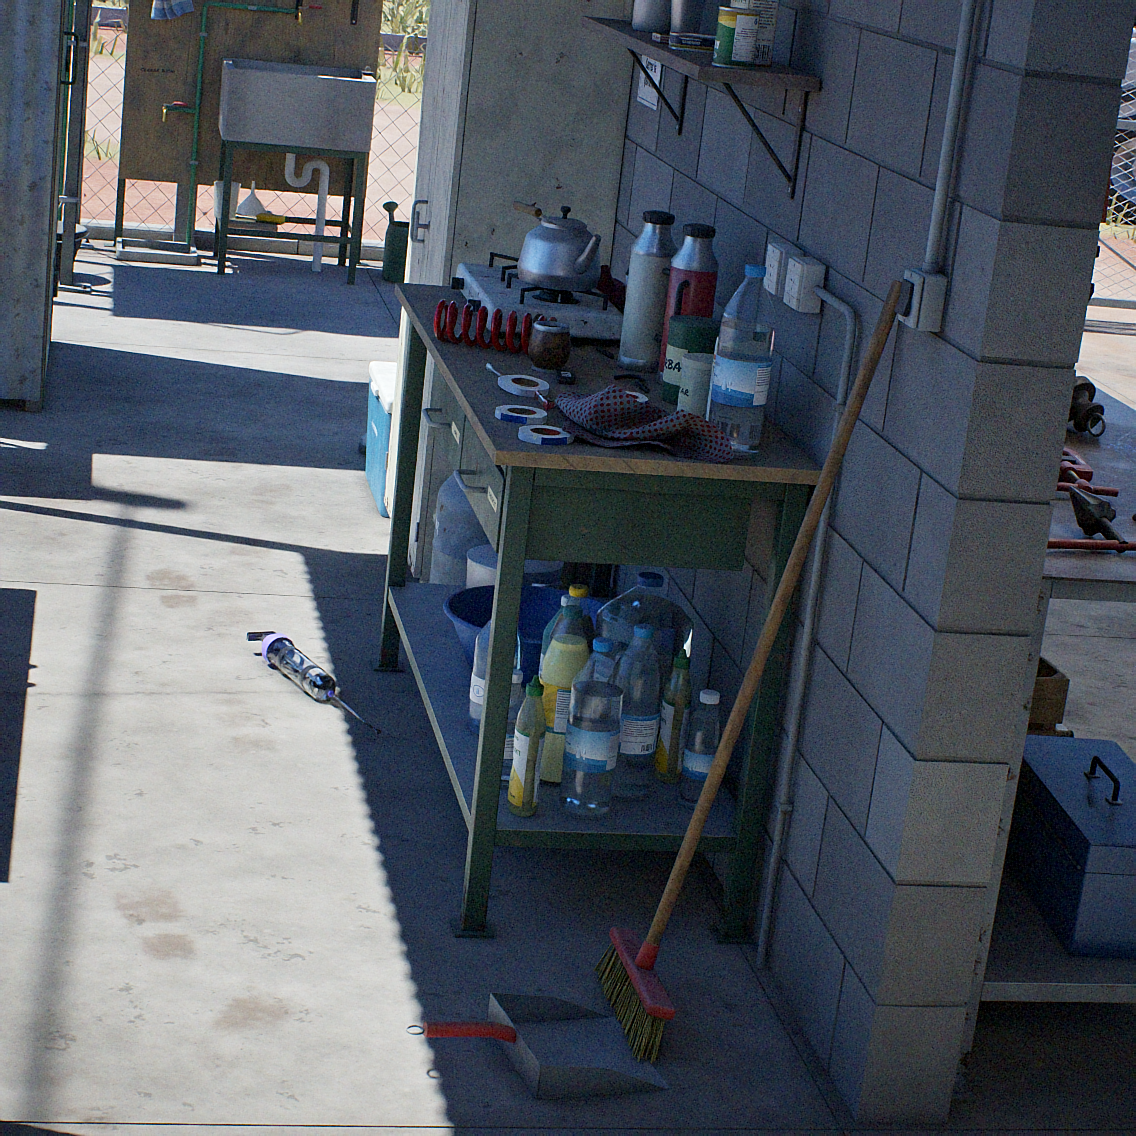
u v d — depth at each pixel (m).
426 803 4.790
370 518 6.759
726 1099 3.756
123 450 7.183
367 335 9.253
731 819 4.345
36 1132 3.434
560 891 4.451
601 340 4.907
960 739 3.566
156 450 7.225
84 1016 3.784
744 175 4.676
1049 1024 4.134
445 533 5.667
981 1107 3.819
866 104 3.952
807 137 4.269
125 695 5.189
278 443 7.471
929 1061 3.719
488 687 4.104
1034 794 4.156
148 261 10.253
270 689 5.326
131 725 5.022
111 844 4.430
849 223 4.008
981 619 3.515
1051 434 3.449
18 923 4.073
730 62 4.191
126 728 5.002
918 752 3.560
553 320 4.695
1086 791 4.101
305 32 10.408
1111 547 3.733
